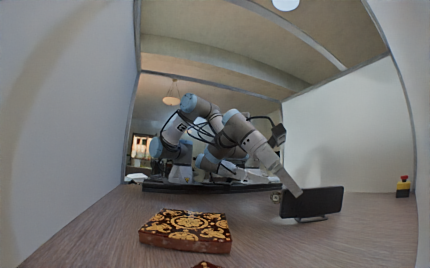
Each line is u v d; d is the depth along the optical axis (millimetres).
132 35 505
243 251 209
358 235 165
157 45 1967
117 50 394
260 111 5081
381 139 429
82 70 222
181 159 731
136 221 296
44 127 136
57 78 149
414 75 94
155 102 4813
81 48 193
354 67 558
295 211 328
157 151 626
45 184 135
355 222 224
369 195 401
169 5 1467
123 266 132
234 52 2366
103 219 259
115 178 604
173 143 642
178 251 201
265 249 209
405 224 93
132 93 802
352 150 587
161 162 4545
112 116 496
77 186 245
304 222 305
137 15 432
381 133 431
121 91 564
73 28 145
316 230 248
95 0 165
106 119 432
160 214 307
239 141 425
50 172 151
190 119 599
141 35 1911
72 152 229
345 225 229
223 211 447
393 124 366
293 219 342
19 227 57
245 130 411
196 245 206
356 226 204
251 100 4266
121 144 701
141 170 4264
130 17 401
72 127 223
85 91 257
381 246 94
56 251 96
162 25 1805
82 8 141
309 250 178
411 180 232
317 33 1583
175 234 218
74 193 228
